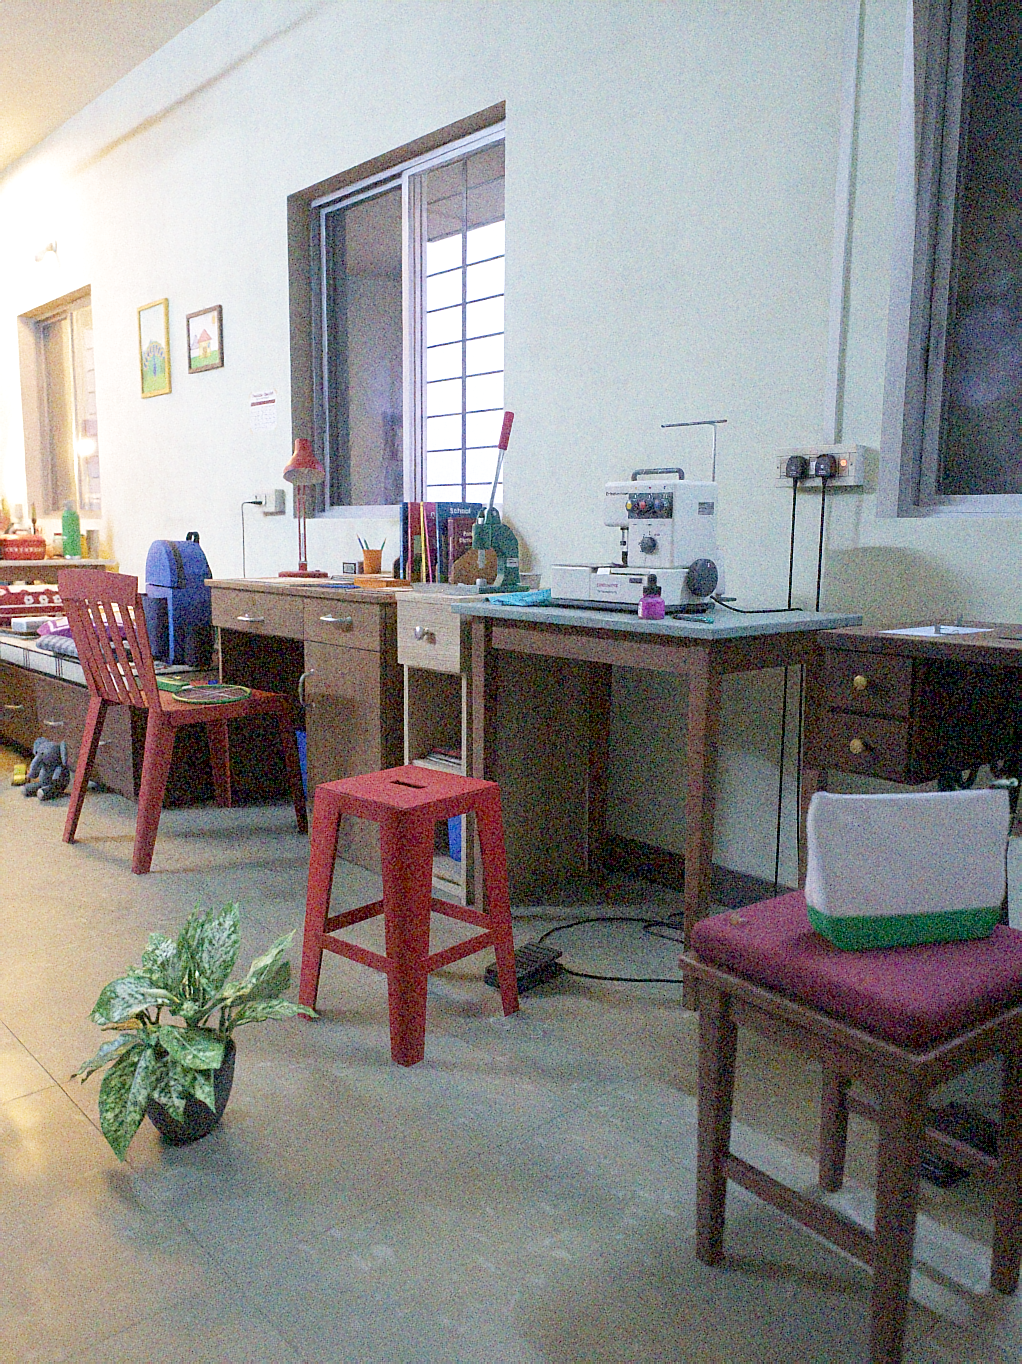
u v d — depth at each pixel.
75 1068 1.828
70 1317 1.254
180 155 4.435
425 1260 1.357
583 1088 1.778
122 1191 1.492
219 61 4.124
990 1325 1.255
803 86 2.285
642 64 2.601
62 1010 2.046
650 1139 1.631
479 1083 1.791
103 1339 1.220
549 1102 1.734
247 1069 1.830
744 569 2.516
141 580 5.140
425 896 1.858
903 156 2.158
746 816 2.579
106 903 2.627
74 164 5.277
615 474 2.792
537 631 2.307
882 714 1.711
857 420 2.264
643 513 2.182
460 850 2.745
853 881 1.210
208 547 4.578
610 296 2.748
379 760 2.806
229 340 4.270
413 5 3.226
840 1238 1.187
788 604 2.368
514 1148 1.604
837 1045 1.167
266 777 3.641
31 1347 1.207
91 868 2.893
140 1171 1.538
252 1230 1.412
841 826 1.207
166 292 4.651
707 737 1.978
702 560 2.158
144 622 2.777
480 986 2.170
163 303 4.641
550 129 2.851
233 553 4.413
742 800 2.583
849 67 2.190
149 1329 1.236
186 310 4.525
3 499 6.596
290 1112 1.697
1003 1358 1.205
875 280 2.205
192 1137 1.611
